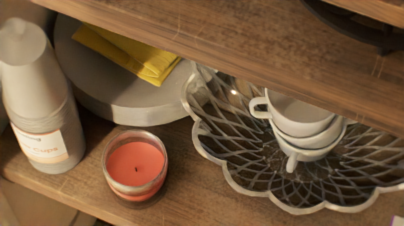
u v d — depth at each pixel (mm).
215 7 638
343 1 524
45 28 1120
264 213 1045
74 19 1123
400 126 606
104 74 1090
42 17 1099
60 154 1032
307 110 1025
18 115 957
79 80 1073
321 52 617
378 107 598
